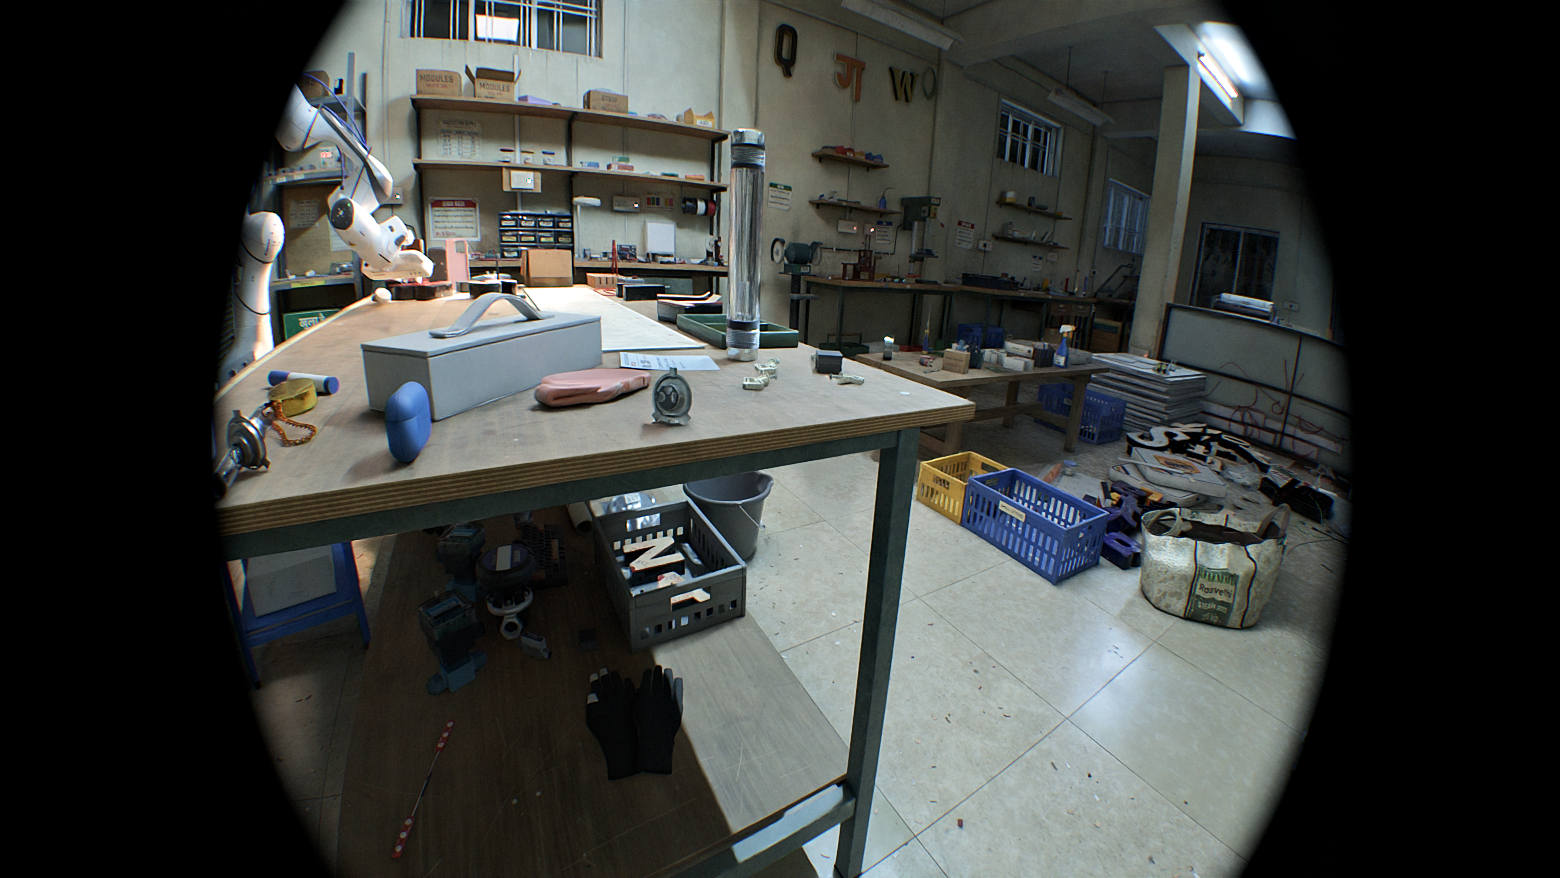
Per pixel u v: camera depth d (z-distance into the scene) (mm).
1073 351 3389
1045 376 2949
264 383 575
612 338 929
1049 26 3910
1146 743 1238
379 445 416
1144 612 1774
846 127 4631
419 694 958
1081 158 6601
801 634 1594
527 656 1096
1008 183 5941
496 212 3370
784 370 798
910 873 955
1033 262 6536
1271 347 3817
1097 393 3898
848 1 3701
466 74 2953
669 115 3812
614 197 3725
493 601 1125
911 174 5152
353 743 825
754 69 3978
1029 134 6217
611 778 851
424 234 3132
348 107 2398
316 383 539
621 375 619
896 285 4607
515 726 926
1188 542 1757
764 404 610
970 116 5378
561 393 534
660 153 3851
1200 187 7775
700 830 787
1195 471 2809
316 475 352
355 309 1250
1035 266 6578
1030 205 6069
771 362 788
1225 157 7323
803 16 4145
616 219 3808
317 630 1372
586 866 714
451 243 1713
